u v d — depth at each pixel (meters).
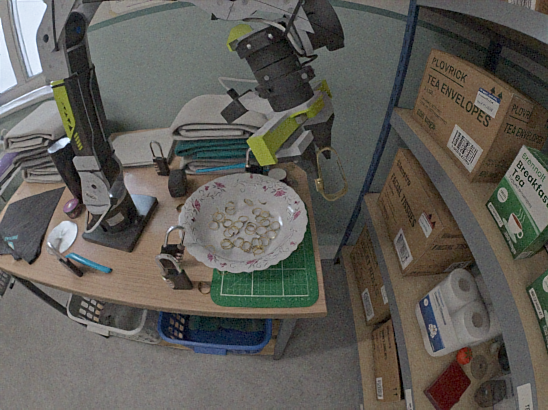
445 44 0.519
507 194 0.311
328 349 1.017
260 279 0.391
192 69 0.640
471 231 0.360
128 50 0.569
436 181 0.481
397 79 0.609
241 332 0.961
